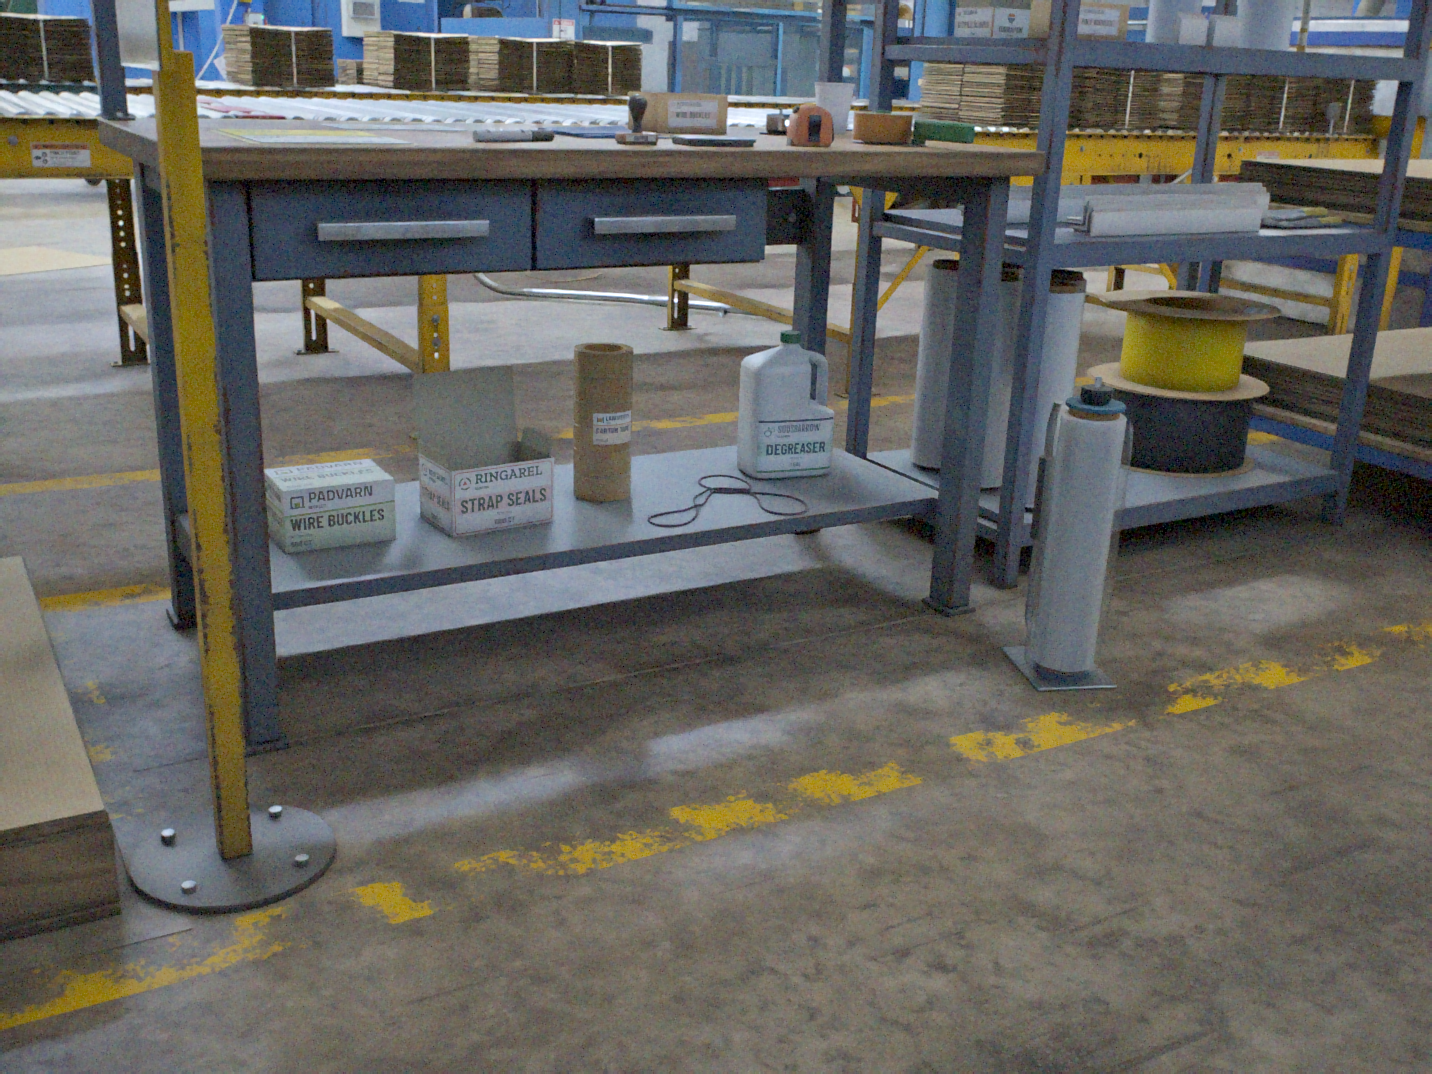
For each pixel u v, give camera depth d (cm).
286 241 199.4
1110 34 280.7
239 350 198.9
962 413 272.5
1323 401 363.1
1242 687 255.6
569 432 409.0
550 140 225.2
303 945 171.4
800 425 289.3
